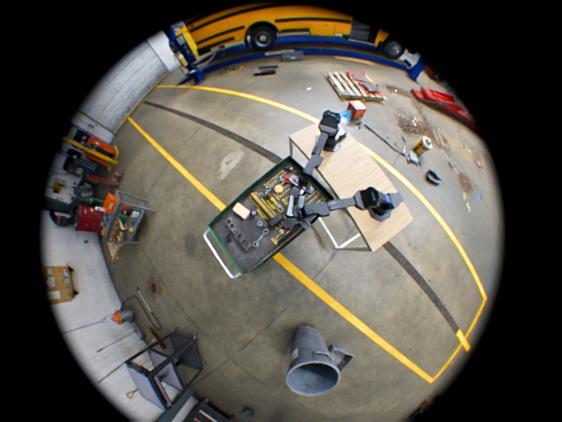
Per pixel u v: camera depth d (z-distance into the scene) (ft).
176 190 6.816
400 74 5.120
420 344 3.817
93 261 6.920
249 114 6.568
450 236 4.081
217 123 6.902
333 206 1.850
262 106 6.500
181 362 5.151
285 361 4.984
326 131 1.719
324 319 4.954
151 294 6.541
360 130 5.409
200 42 4.965
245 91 6.950
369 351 4.386
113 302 6.576
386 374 3.964
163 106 8.891
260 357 5.182
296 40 7.085
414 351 3.834
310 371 3.484
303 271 5.302
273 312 5.324
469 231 3.727
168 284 6.337
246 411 4.830
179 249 6.375
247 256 2.887
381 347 4.296
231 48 8.058
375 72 5.533
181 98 8.384
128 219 7.598
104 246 8.278
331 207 1.856
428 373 3.253
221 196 6.221
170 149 7.427
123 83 6.908
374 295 4.694
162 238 6.674
